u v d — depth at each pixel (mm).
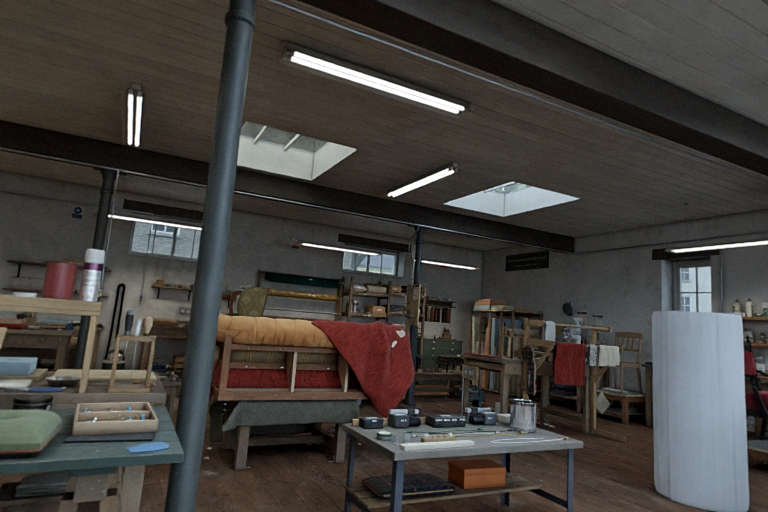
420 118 4327
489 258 11069
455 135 4651
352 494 2736
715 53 3067
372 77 3534
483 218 8017
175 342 8107
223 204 1992
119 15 3127
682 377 3782
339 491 3364
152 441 1363
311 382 4121
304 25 3078
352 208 6950
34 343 5019
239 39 2087
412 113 4237
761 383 5556
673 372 3837
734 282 6538
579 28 2909
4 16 3246
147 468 3559
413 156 5314
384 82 3573
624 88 3191
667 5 2669
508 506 3323
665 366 3924
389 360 4198
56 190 7539
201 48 3442
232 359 3878
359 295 9739
